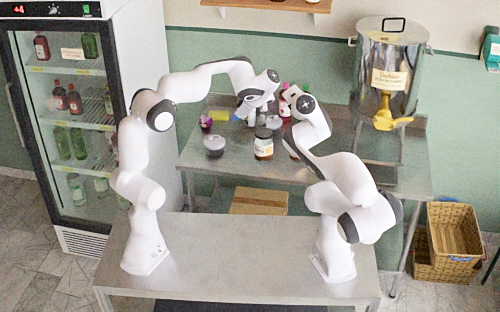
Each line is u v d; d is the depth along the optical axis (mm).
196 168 2386
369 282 1969
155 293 1976
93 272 2883
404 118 2104
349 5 2319
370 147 2487
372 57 2085
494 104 2437
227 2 2273
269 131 2343
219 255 2106
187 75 1796
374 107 2208
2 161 3528
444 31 2280
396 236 2765
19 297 2720
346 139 2544
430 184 2256
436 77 2432
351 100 2334
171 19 2566
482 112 2482
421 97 2519
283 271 2030
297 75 2608
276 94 2704
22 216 3257
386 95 2151
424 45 2058
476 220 2672
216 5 2286
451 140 2626
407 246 2440
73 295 2745
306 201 1859
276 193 2865
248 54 2597
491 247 2950
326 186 1839
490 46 2133
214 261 2080
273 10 2421
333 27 2405
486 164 2661
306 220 2258
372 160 2374
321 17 2388
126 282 1993
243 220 2267
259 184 3109
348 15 2351
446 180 2787
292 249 2124
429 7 2229
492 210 2837
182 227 2238
